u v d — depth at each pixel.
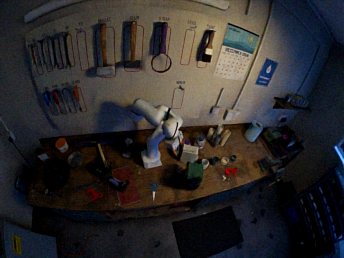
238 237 1.420
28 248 0.438
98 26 0.508
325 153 1.161
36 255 0.486
